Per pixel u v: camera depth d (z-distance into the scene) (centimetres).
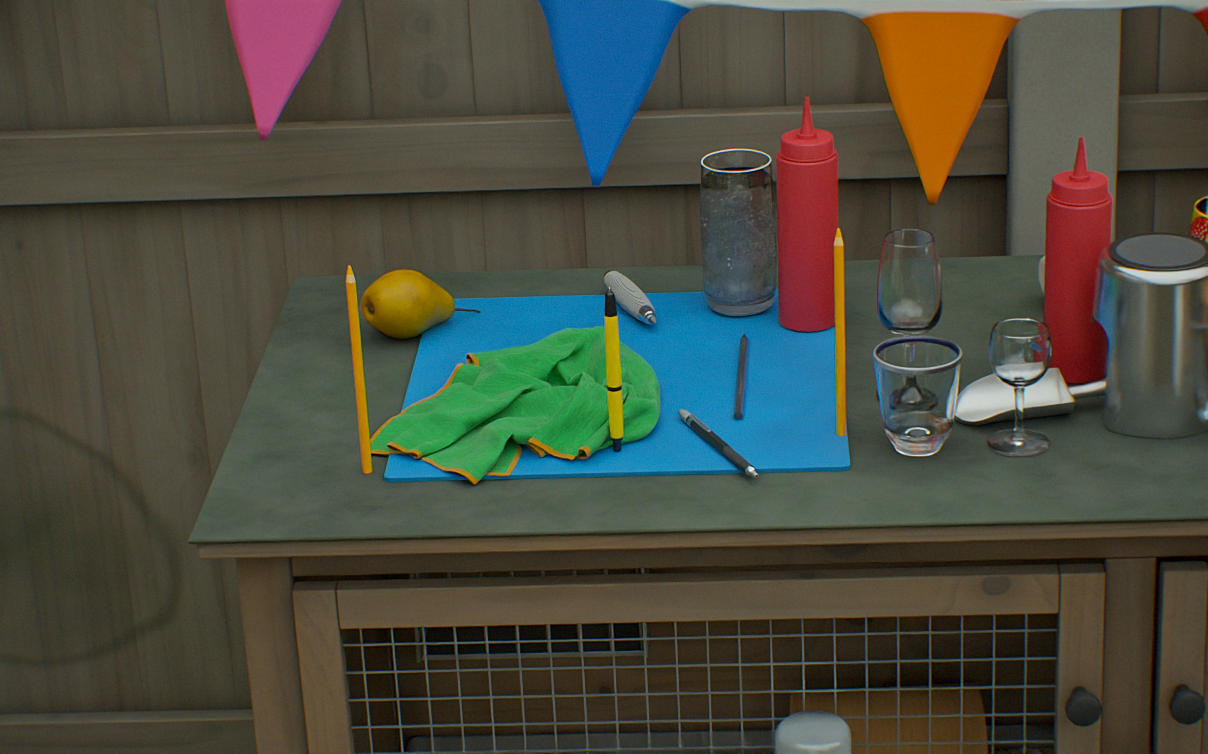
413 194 265.5
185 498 279.8
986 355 232.0
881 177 260.4
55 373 274.8
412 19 258.5
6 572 284.1
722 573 211.2
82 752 289.7
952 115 249.0
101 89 262.6
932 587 209.4
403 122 261.0
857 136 258.9
